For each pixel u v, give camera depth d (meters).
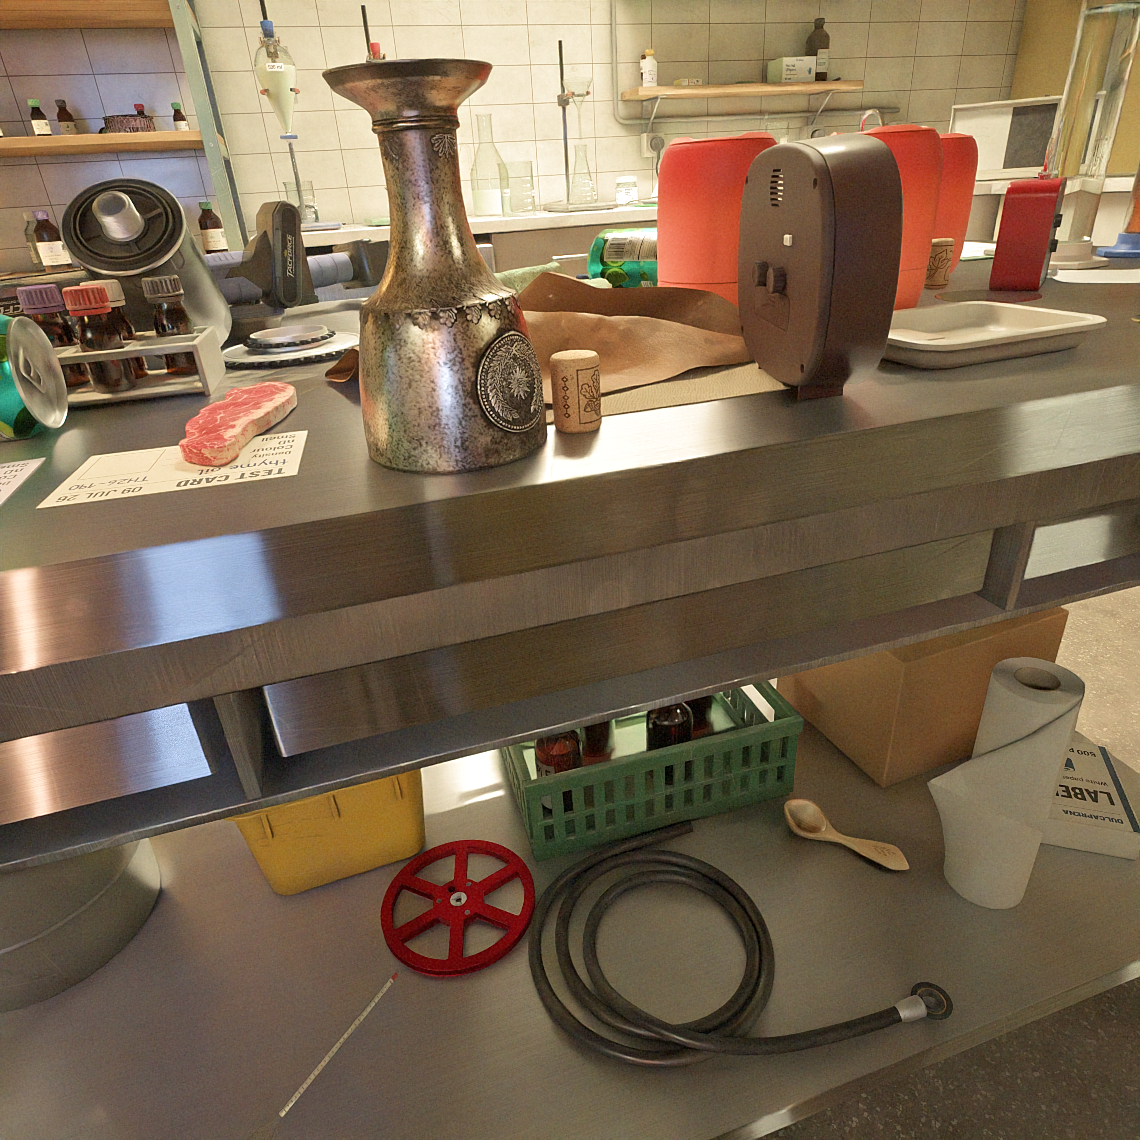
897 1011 0.716
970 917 0.822
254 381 0.522
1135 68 2.373
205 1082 0.713
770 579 0.458
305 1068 0.719
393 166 0.293
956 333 0.514
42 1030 0.768
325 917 0.870
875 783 1.009
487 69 0.284
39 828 0.391
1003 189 2.227
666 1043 0.720
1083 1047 0.903
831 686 1.055
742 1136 0.659
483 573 0.315
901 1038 0.712
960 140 0.717
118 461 0.366
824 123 2.628
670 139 2.493
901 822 0.947
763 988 0.749
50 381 0.429
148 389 0.485
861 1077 0.684
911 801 0.977
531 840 0.917
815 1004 0.746
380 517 0.291
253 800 0.400
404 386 0.309
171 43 2.004
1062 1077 0.875
